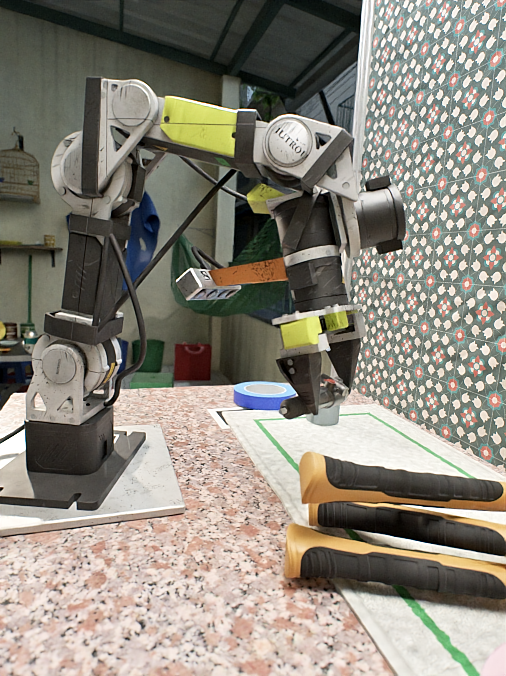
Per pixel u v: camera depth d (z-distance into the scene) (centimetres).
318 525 39.5
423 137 71.4
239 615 30.7
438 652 27.9
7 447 52.8
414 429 69.5
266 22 268.5
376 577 32.3
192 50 344.6
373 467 34.1
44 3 307.8
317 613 31.3
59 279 355.6
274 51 326.5
